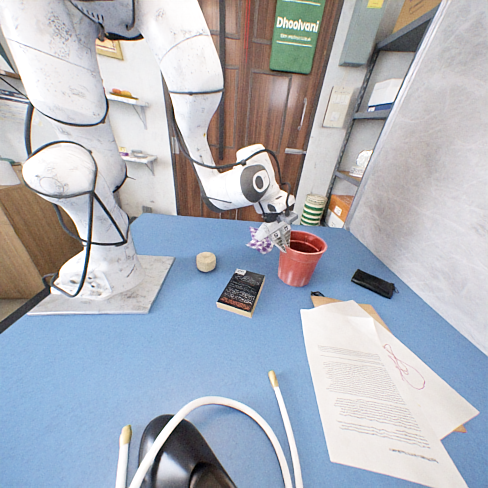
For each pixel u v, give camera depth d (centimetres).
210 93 40.5
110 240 56.6
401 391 48.8
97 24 40.6
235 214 177.2
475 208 64.2
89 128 46.1
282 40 122.2
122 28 41.1
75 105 42.2
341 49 128.4
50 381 44.6
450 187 70.8
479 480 40.3
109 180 50.2
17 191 119.1
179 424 35.3
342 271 86.0
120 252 59.7
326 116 140.6
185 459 30.9
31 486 34.6
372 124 147.5
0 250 124.9
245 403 43.1
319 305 64.4
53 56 41.5
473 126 67.4
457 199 68.6
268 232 61.7
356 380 49.1
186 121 44.7
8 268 131.0
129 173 158.1
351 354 54.2
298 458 37.9
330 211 165.0
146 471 31.0
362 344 56.9
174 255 83.7
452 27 79.2
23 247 124.4
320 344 55.3
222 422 40.5
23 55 38.6
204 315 59.9
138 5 35.6
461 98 71.9
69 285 62.7
